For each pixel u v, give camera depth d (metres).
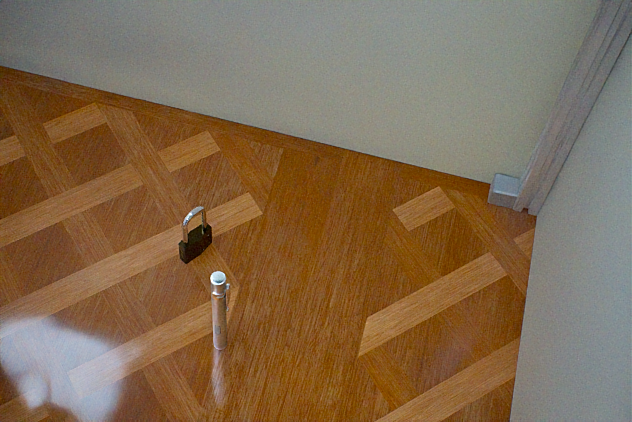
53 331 0.984
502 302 1.041
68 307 0.999
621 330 0.647
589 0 0.859
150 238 1.051
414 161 1.122
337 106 1.071
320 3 0.944
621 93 0.821
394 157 1.125
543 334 0.904
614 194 0.759
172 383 0.964
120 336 0.987
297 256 1.052
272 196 1.091
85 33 1.071
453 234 1.082
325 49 0.998
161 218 1.065
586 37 0.887
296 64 1.029
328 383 0.976
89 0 1.023
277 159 1.119
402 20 0.936
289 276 1.038
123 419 0.940
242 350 0.988
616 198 0.749
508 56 0.942
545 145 0.995
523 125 1.022
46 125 1.120
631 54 0.819
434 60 0.972
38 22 1.075
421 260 1.061
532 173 1.039
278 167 1.113
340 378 0.980
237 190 1.092
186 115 1.143
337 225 1.077
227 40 1.023
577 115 0.945
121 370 0.967
